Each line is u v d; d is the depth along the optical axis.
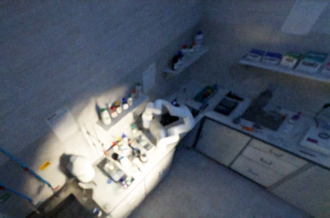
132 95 1.726
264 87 1.985
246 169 2.267
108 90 1.573
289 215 2.086
